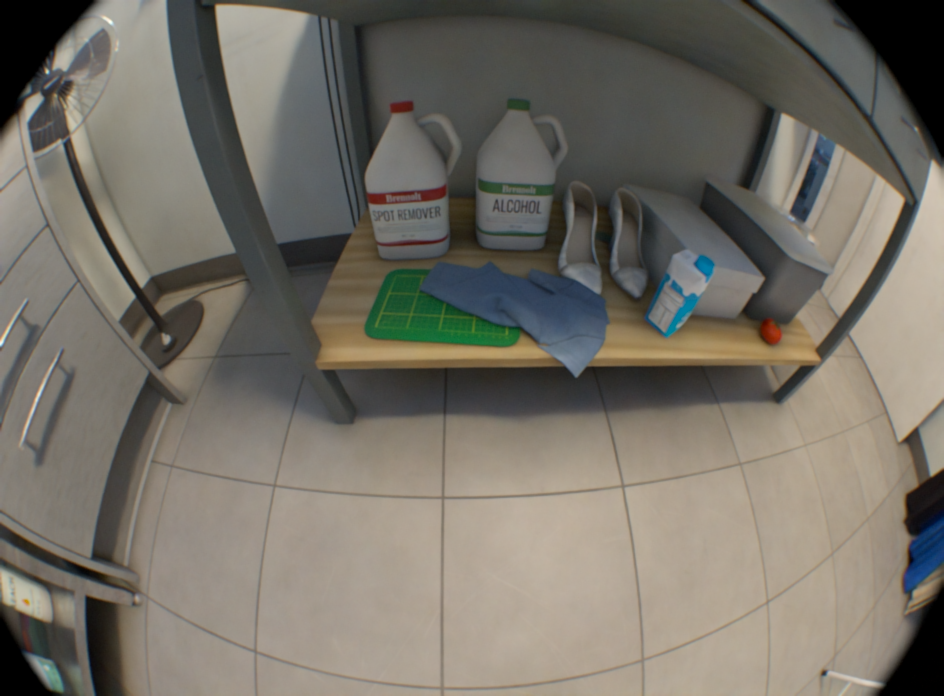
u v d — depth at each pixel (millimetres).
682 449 558
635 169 684
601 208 763
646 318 492
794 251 344
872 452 447
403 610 408
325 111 562
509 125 440
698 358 447
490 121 616
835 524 370
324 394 518
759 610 323
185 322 779
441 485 537
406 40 439
